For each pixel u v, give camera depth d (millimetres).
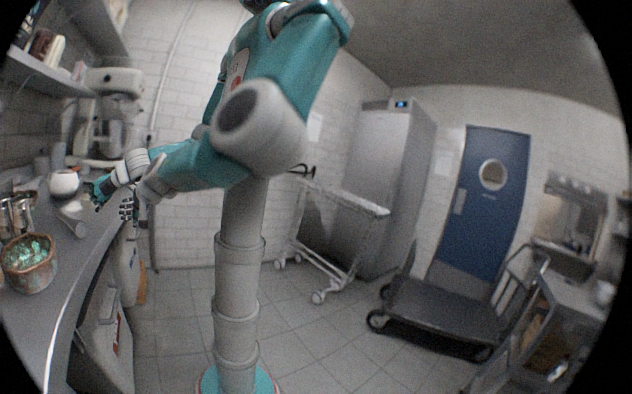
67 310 82
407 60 1700
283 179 1870
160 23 831
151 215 1165
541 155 913
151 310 879
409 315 1011
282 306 1351
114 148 744
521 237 1097
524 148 1108
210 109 428
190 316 985
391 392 635
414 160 1799
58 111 376
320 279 1844
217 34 1135
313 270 1999
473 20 687
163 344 687
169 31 906
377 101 1880
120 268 460
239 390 438
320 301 1420
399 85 2381
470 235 1639
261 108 140
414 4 858
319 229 2331
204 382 494
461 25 818
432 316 985
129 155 286
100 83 559
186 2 864
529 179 1057
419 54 1499
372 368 833
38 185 229
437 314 1001
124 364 224
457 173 1790
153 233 1196
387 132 1784
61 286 97
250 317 403
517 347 306
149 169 232
